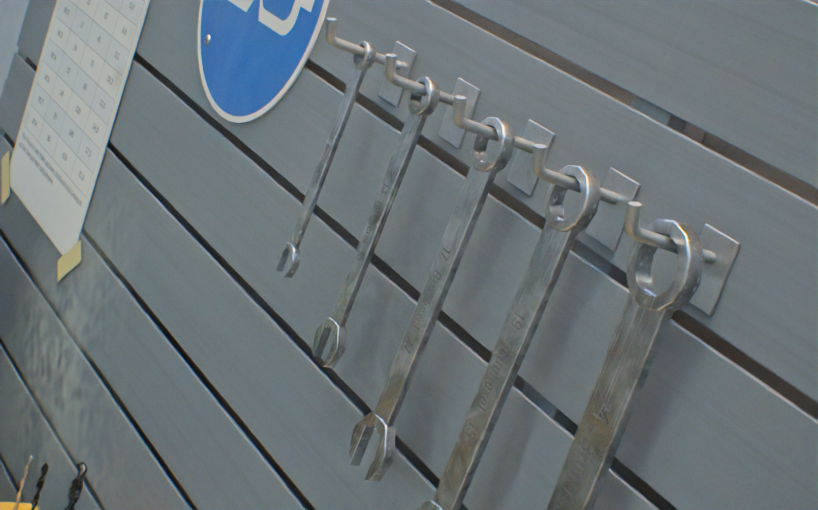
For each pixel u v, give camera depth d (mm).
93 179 1325
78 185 1351
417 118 878
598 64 799
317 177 954
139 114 1270
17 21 4988
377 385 921
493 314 839
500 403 773
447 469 794
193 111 1187
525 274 773
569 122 811
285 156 1056
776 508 657
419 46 940
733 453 682
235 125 1125
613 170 774
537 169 740
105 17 1360
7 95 1547
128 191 1264
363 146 975
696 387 706
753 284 687
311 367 986
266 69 1094
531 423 799
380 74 972
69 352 1315
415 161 924
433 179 906
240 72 1126
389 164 892
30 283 1415
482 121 823
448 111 901
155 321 1252
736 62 717
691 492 699
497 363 777
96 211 1313
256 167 1088
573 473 723
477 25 944
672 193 739
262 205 1072
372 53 933
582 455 720
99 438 1238
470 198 822
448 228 833
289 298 1022
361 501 917
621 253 762
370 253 894
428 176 911
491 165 809
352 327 954
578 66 858
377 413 854
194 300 1136
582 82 808
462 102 798
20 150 1486
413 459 930
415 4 951
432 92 869
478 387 787
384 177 893
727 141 714
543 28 841
